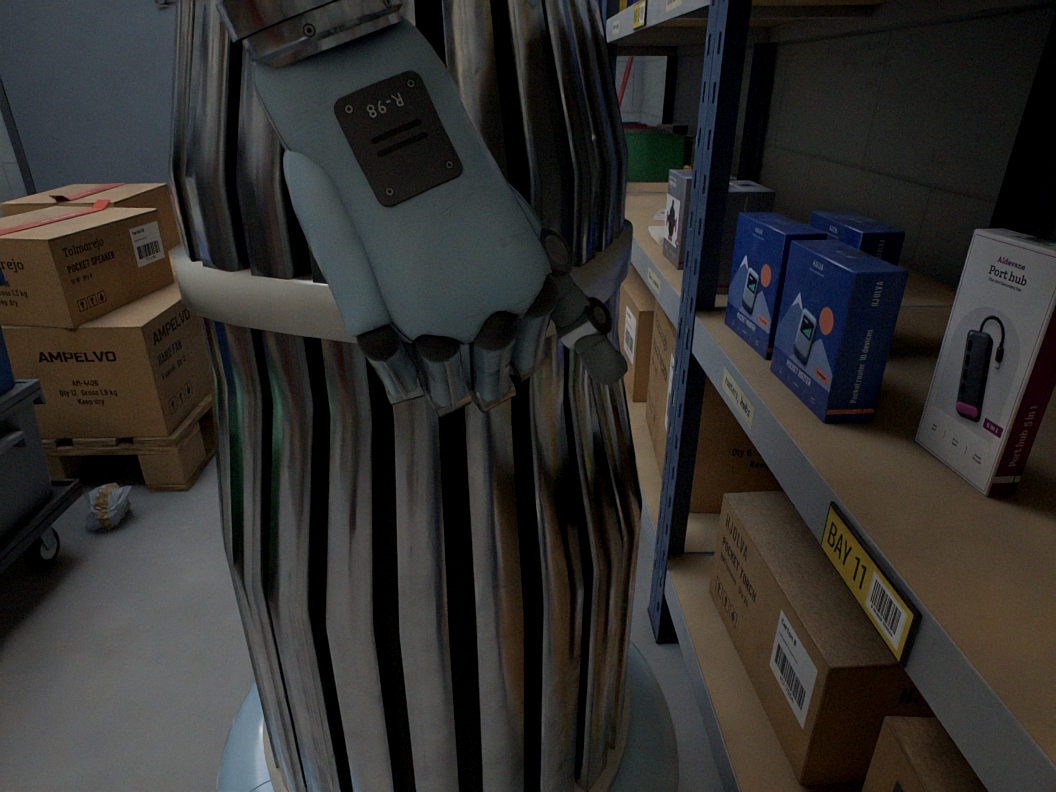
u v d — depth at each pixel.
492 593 0.429
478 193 0.251
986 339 0.480
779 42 1.617
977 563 0.420
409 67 0.240
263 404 0.436
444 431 0.416
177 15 0.384
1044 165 0.807
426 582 0.419
